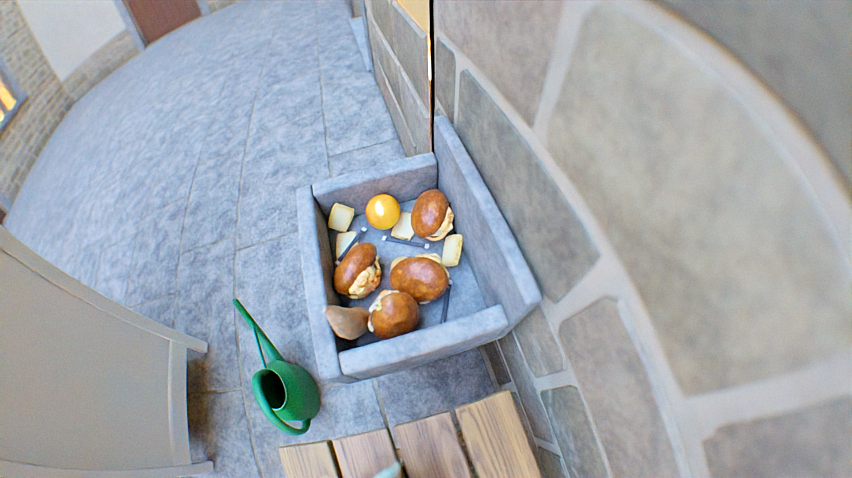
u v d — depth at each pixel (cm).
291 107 155.9
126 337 51.4
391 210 65.5
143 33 324.5
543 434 53.4
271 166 131.3
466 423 40.7
